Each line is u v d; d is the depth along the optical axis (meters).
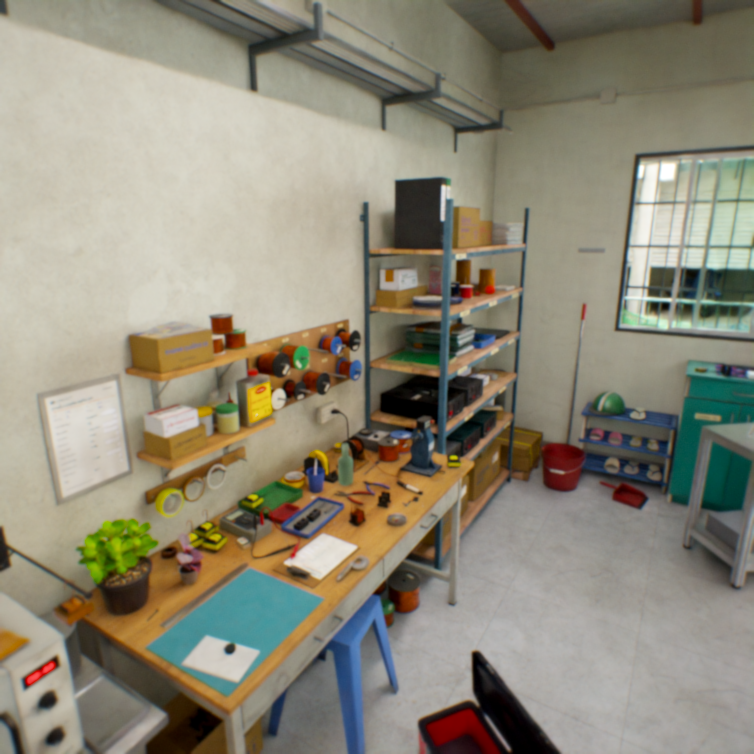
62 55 1.289
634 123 3.438
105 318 1.475
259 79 1.843
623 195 3.566
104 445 1.518
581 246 3.777
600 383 3.926
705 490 3.334
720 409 3.188
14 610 1.102
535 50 3.643
